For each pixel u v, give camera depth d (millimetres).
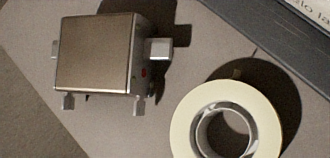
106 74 176
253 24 150
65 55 188
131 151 198
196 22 193
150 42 183
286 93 170
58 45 191
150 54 182
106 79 176
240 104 159
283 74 171
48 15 235
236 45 182
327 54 137
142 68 183
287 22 145
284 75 171
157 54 181
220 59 185
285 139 167
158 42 182
